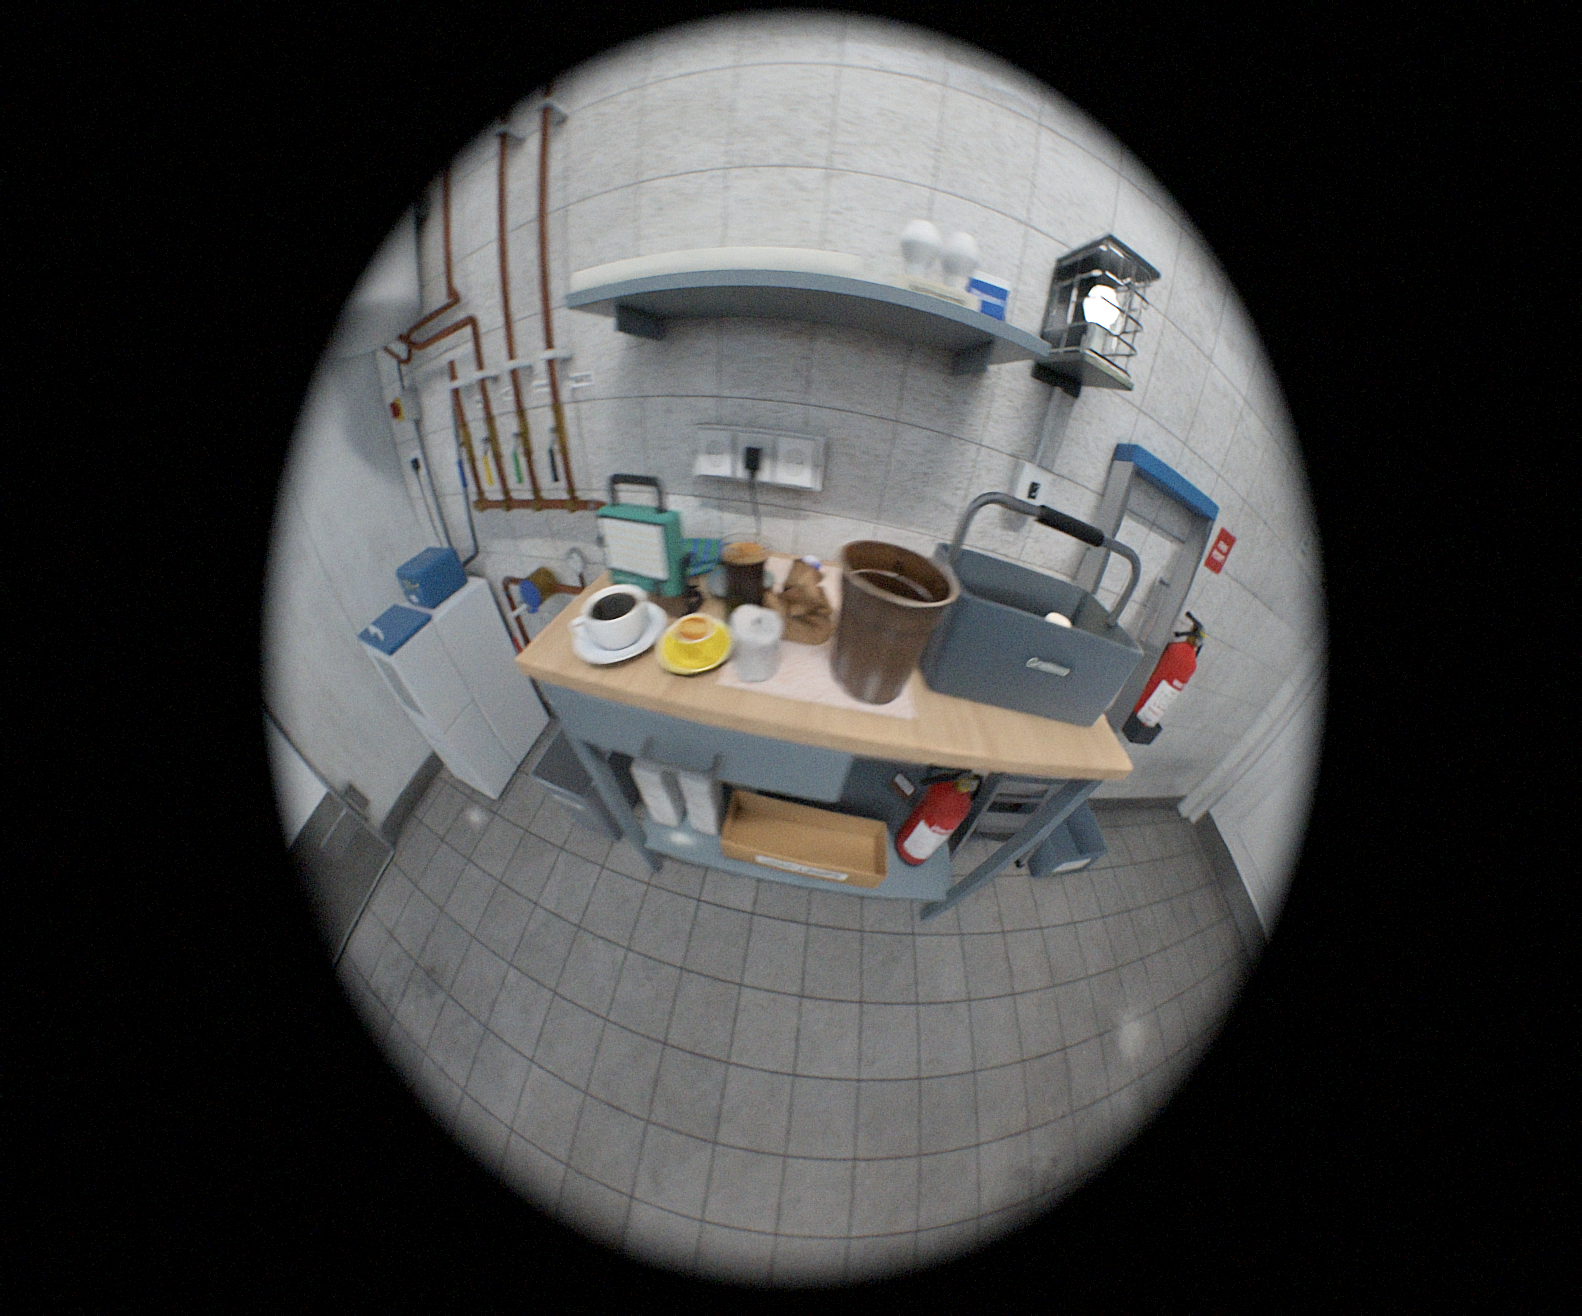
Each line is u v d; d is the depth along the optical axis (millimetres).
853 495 671
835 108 263
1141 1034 516
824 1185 402
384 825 694
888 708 425
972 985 783
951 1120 503
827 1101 566
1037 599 515
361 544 586
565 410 613
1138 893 917
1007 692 427
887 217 371
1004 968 810
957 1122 496
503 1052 466
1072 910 923
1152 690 726
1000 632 379
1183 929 736
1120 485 485
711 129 293
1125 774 377
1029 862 1074
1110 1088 431
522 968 654
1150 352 359
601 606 437
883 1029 707
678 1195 346
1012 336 315
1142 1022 545
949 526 674
